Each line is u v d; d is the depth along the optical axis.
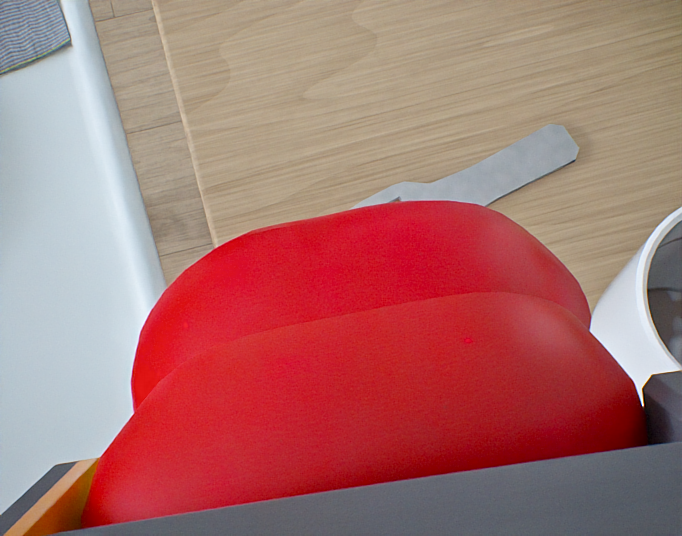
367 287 0.140
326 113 0.459
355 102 0.461
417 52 0.471
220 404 0.129
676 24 0.477
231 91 0.463
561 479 0.081
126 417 0.419
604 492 0.078
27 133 0.466
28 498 0.135
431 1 0.481
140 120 1.304
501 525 0.075
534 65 0.469
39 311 0.435
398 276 0.141
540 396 0.130
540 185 0.446
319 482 0.122
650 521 0.073
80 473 0.144
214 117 0.458
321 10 0.479
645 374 0.337
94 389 0.423
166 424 0.130
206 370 0.136
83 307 0.436
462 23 0.477
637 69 0.468
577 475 0.082
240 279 0.143
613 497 0.077
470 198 0.441
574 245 0.436
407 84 0.465
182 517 0.086
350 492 0.085
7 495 0.407
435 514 0.079
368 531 0.078
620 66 0.468
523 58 0.470
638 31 0.475
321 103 0.461
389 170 0.449
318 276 0.142
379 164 0.450
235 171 0.448
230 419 0.127
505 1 0.481
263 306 0.141
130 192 0.441
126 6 1.367
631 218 0.441
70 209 0.453
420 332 0.135
